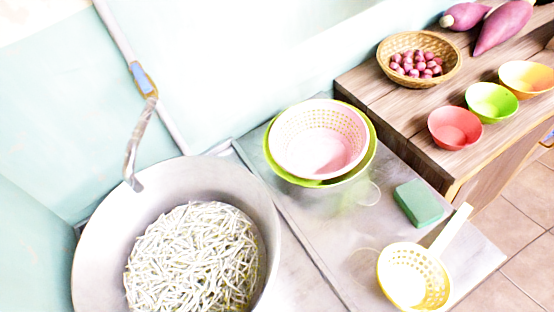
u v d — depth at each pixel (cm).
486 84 80.4
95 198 80.9
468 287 59.8
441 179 76.6
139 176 71.7
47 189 71.7
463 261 62.8
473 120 75.2
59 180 71.9
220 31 69.2
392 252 66.6
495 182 107.3
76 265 60.9
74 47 56.1
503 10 89.8
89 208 81.9
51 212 75.5
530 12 89.5
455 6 95.5
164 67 68.0
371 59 99.9
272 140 79.4
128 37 60.2
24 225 61.8
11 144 60.8
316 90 97.9
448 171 73.0
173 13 61.7
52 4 50.1
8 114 57.1
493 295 124.1
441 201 71.2
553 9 99.4
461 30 97.5
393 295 59.4
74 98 62.1
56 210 76.7
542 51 89.9
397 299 58.9
